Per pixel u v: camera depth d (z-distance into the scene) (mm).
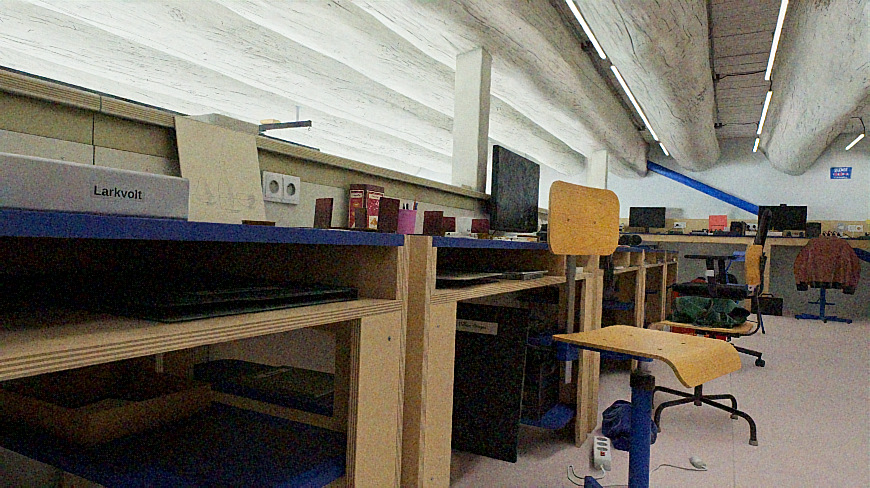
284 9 3046
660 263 4368
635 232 8015
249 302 747
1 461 1047
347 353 935
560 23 3964
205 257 1074
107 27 3338
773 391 3064
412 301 966
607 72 5296
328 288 813
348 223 1921
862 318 7063
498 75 3349
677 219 8228
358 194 1900
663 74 3516
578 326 2183
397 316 875
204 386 1013
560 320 2216
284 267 979
